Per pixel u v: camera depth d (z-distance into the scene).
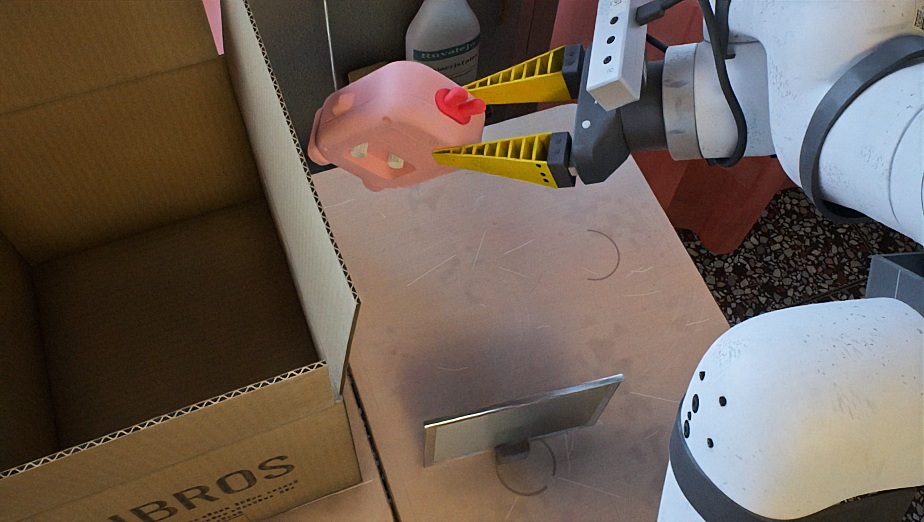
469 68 1.144
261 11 1.037
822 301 1.725
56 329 0.810
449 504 0.748
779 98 0.434
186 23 0.672
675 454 0.368
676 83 0.524
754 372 0.321
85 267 0.845
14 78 0.649
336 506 0.743
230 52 0.666
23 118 0.681
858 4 0.391
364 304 0.843
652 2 0.508
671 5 0.500
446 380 0.807
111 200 0.807
